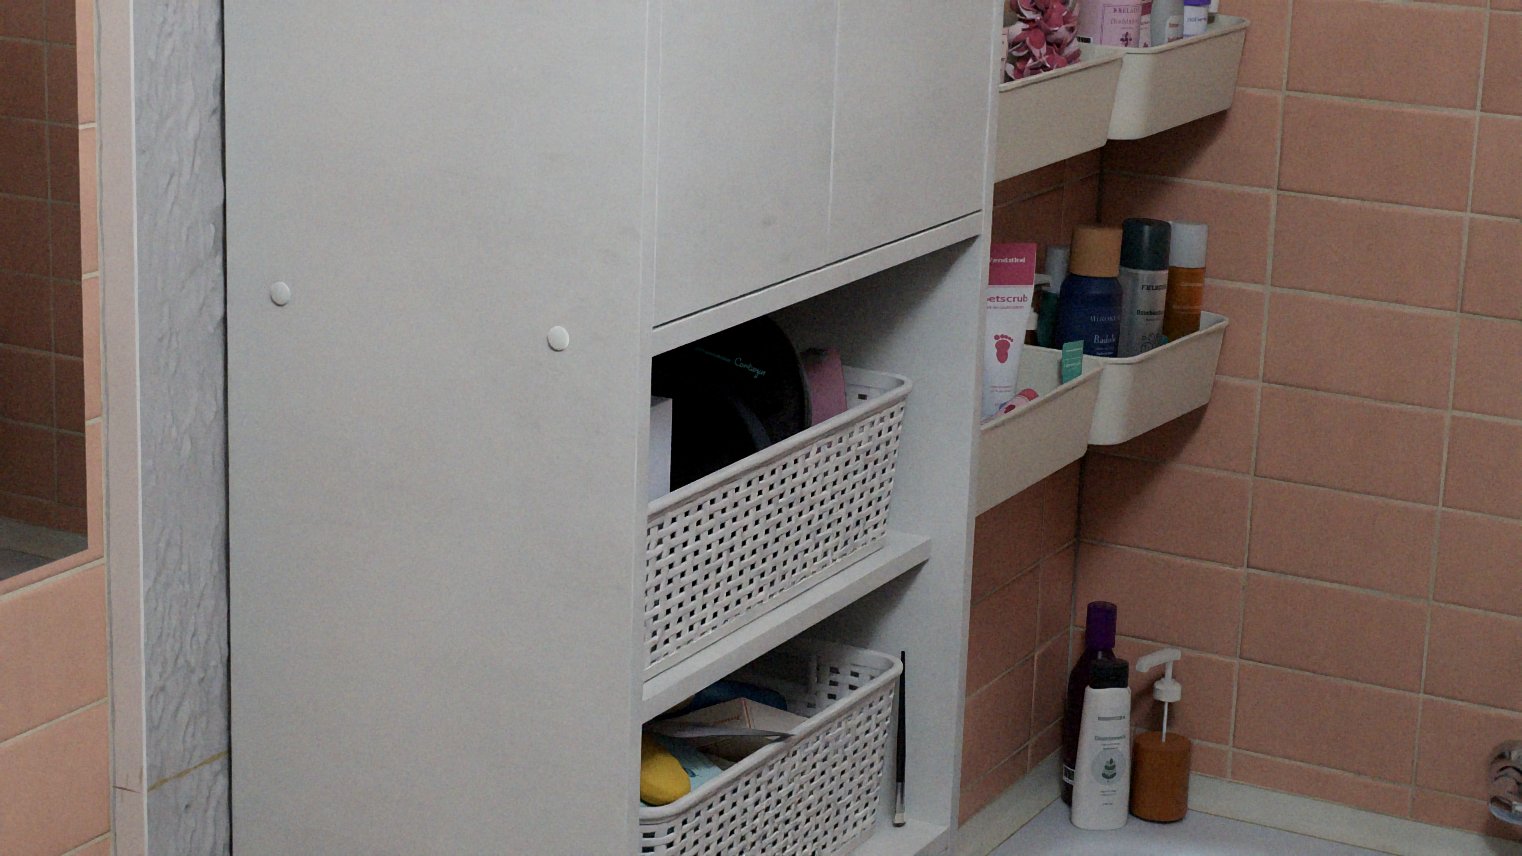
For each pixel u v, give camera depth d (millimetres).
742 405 2318
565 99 1963
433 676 2115
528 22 1964
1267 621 3232
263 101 2080
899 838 2559
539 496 2039
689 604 2194
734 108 2045
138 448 2077
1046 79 2635
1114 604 3256
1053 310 3023
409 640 2118
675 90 1969
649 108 1941
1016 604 3186
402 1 2008
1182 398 3067
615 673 2040
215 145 2109
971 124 2403
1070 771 3281
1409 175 3055
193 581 2161
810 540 2362
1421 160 3046
